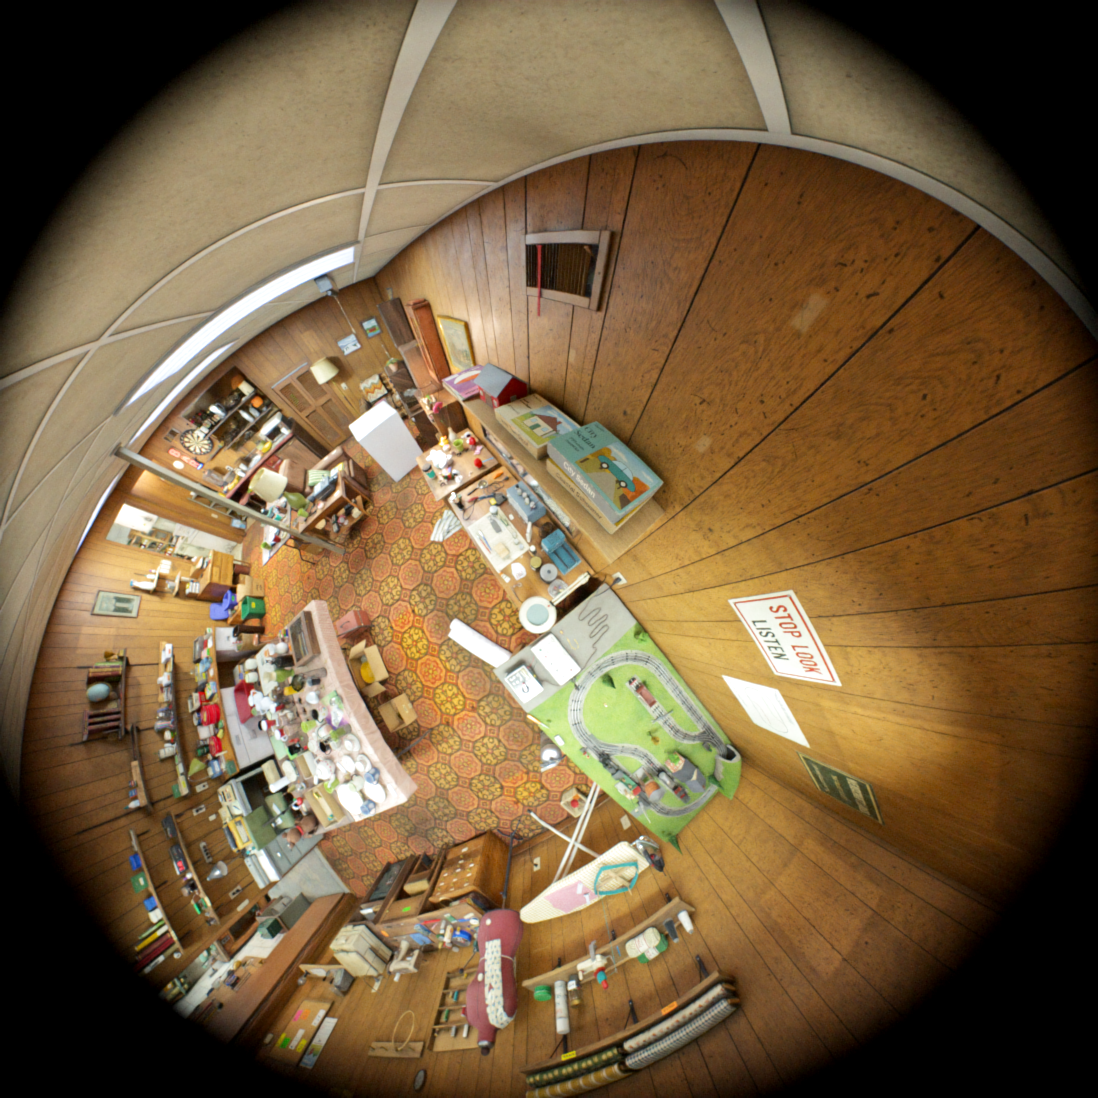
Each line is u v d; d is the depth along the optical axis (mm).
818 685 238
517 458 549
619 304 238
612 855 493
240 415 1026
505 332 517
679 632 793
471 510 1391
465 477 1503
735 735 737
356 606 1751
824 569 194
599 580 1333
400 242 347
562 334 382
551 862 687
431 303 700
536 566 1175
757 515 286
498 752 1362
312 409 1871
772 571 299
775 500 240
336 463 1887
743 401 205
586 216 131
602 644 1084
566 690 983
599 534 476
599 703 956
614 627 1120
